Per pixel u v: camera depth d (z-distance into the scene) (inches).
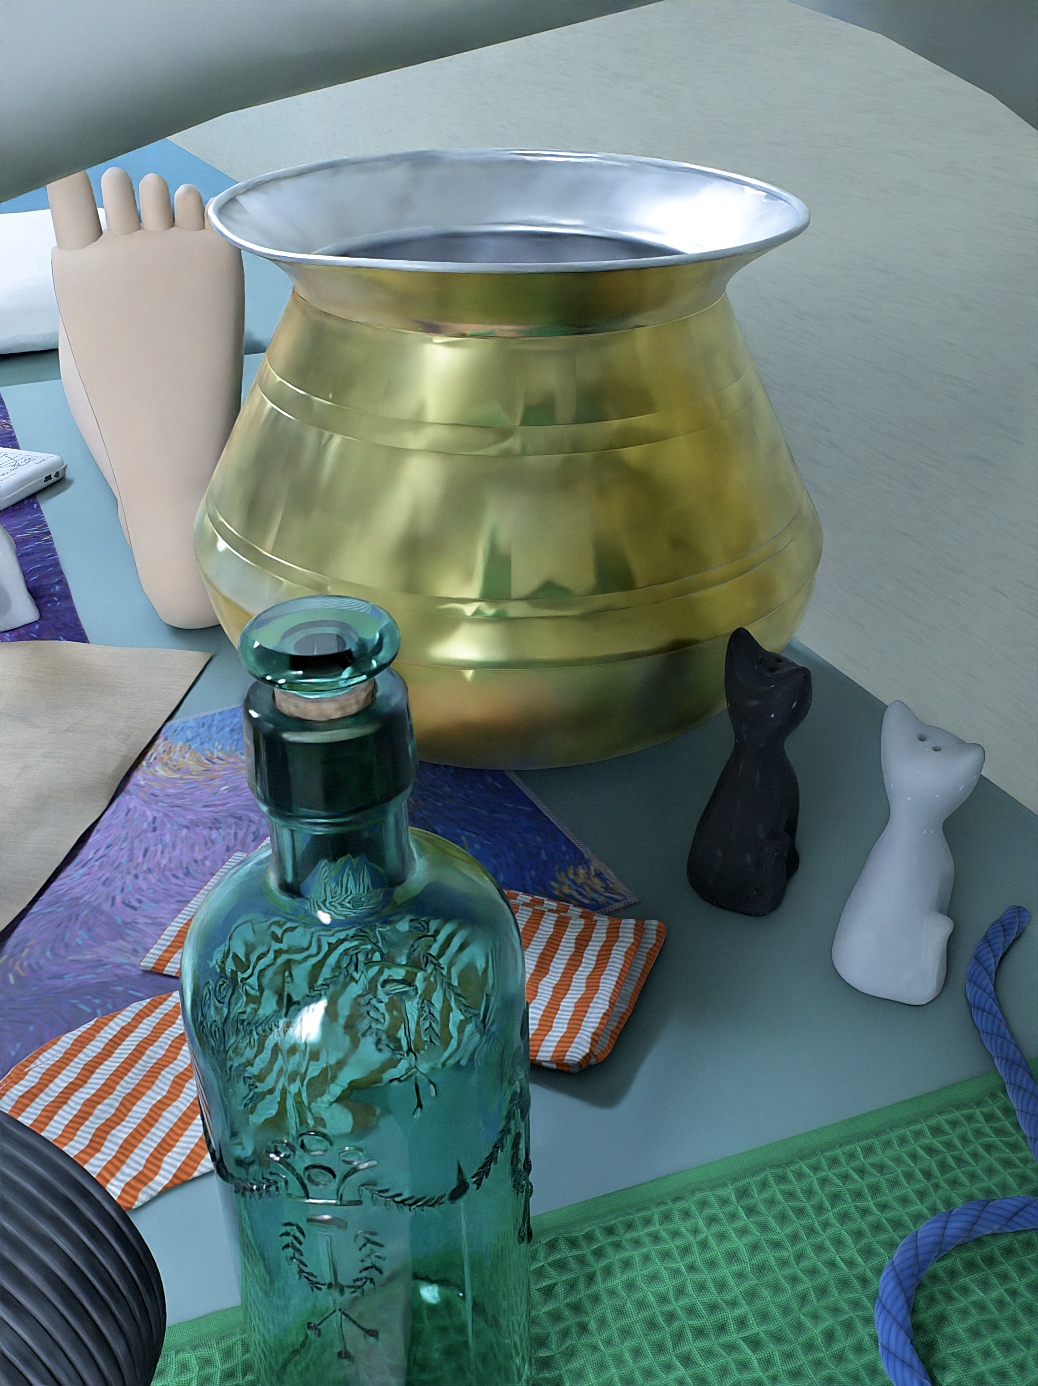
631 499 20.06
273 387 21.70
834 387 35.77
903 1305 14.47
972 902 21.16
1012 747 32.40
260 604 21.19
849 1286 15.11
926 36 12.55
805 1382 14.12
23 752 24.92
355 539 20.23
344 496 20.31
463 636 19.87
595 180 25.72
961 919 20.81
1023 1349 14.41
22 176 3.83
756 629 21.45
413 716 20.77
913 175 31.19
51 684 27.71
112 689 27.45
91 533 34.88
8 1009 19.32
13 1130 10.88
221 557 22.12
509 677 20.00
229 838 22.89
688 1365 14.31
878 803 23.59
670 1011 19.14
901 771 17.78
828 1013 19.06
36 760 24.60
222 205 22.00
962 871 21.86
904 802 17.94
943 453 32.36
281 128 80.52
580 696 20.34
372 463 20.09
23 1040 18.77
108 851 22.62
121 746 25.16
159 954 20.12
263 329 52.67
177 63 3.75
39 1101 17.50
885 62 31.22
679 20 38.72
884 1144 16.86
